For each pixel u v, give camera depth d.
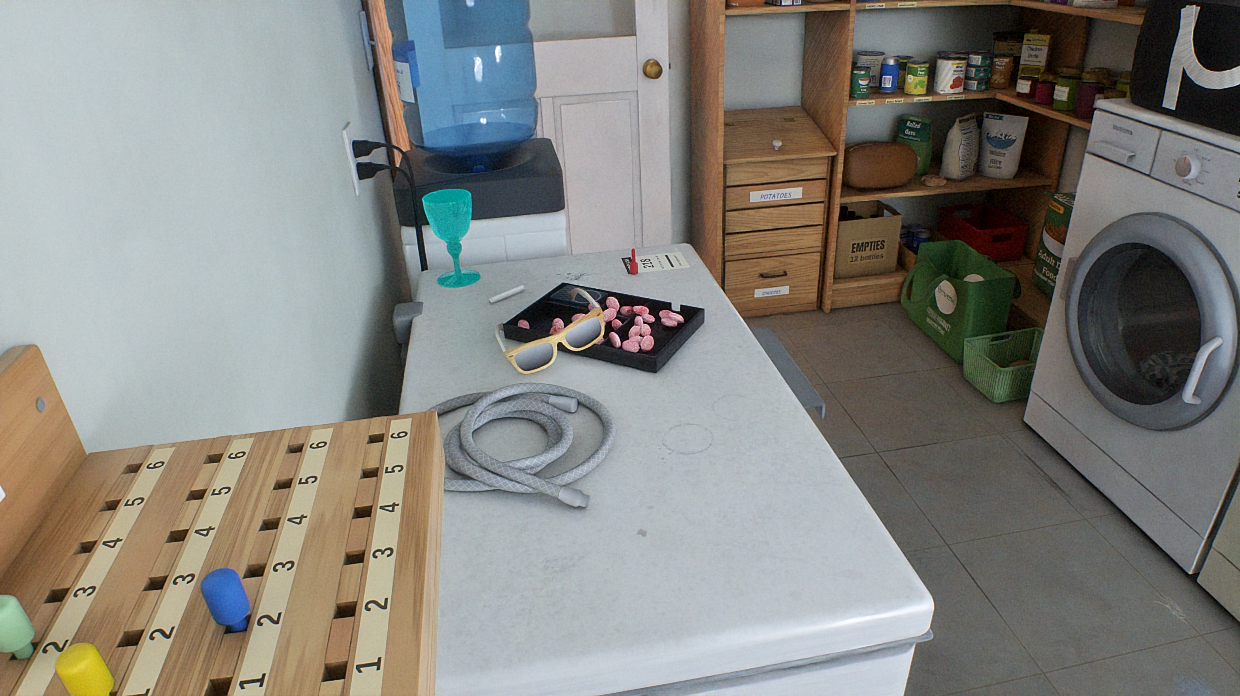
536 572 0.732
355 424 0.419
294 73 0.999
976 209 3.351
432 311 1.246
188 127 0.630
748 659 0.668
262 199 0.811
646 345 1.075
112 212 0.490
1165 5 1.662
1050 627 1.675
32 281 0.395
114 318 0.478
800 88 3.032
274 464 0.389
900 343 2.832
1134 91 1.793
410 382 1.052
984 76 2.744
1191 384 1.599
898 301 3.138
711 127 2.728
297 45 1.029
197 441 0.410
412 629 0.293
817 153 2.761
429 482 0.372
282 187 0.891
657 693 0.681
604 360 1.077
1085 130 2.803
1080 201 1.987
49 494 0.365
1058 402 2.170
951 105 3.171
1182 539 1.772
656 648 0.651
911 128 3.021
